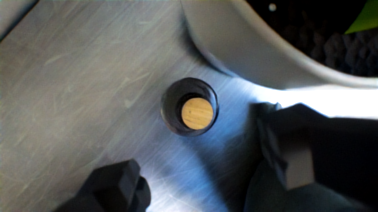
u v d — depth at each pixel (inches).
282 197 5.50
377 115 8.58
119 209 2.18
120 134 7.85
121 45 7.62
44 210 7.85
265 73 3.67
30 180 7.73
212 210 8.32
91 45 7.54
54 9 7.33
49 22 7.36
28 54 7.38
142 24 7.61
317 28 3.19
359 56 3.33
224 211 8.37
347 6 3.15
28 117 7.55
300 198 5.11
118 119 7.81
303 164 1.98
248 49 3.20
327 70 2.66
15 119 7.52
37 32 7.35
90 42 7.53
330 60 3.31
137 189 2.57
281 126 2.02
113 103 7.75
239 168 8.27
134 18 7.58
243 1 2.52
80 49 7.52
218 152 8.16
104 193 2.11
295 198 5.20
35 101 7.53
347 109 8.44
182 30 7.73
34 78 7.47
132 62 7.69
